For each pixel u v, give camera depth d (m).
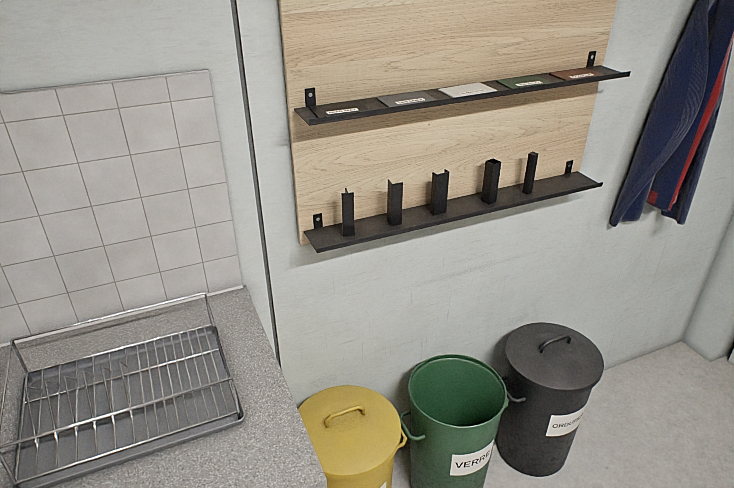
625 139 1.767
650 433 2.168
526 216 1.761
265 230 1.404
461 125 1.460
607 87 1.626
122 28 1.057
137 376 1.183
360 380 1.834
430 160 1.476
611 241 2.004
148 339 1.284
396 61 1.295
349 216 1.375
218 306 1.383
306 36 1.183
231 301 1.400
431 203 1.483
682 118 1.661
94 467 0.982
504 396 1.720
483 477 1.836
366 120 1.340
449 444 1.663
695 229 2.183
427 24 1.280
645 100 1.715
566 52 1.478
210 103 1.184
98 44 1.054
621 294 2.202
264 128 1.269
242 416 1.088
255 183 1.337
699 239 2.230
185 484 0.974
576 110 1.595
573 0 1.406
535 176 1.661
